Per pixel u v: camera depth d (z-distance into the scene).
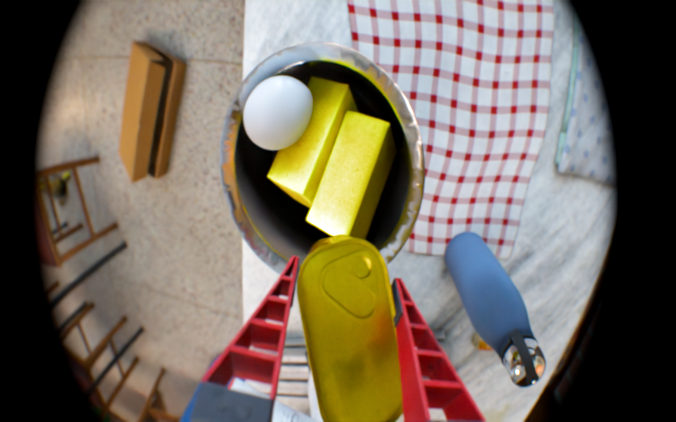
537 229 0.392
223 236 1.394
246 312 0.528
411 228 0.287
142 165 1.156
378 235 0.335
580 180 0.359
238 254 1.412
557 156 0.352
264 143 0.268
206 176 1.306
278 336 0.124
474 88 0.351
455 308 0.455
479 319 0.289
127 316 1.735
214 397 0.091
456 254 0.381
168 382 1.883
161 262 1.521
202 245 1.433
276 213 0.385
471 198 0.395
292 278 0.147
